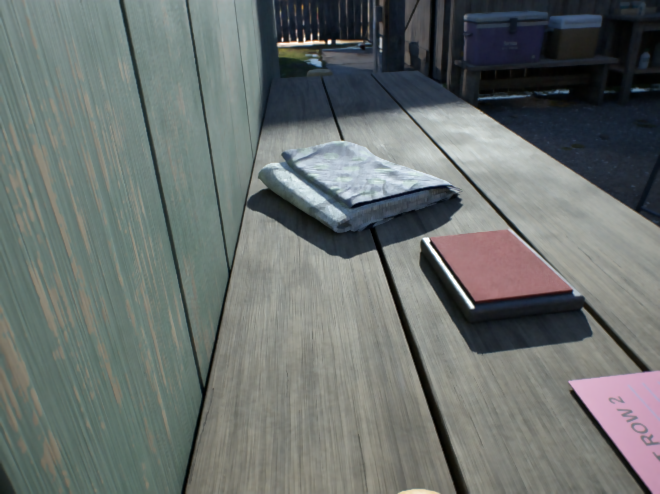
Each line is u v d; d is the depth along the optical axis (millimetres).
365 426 259
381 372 295
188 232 287
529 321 332
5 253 113
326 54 9004
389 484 229
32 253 125
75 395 141
